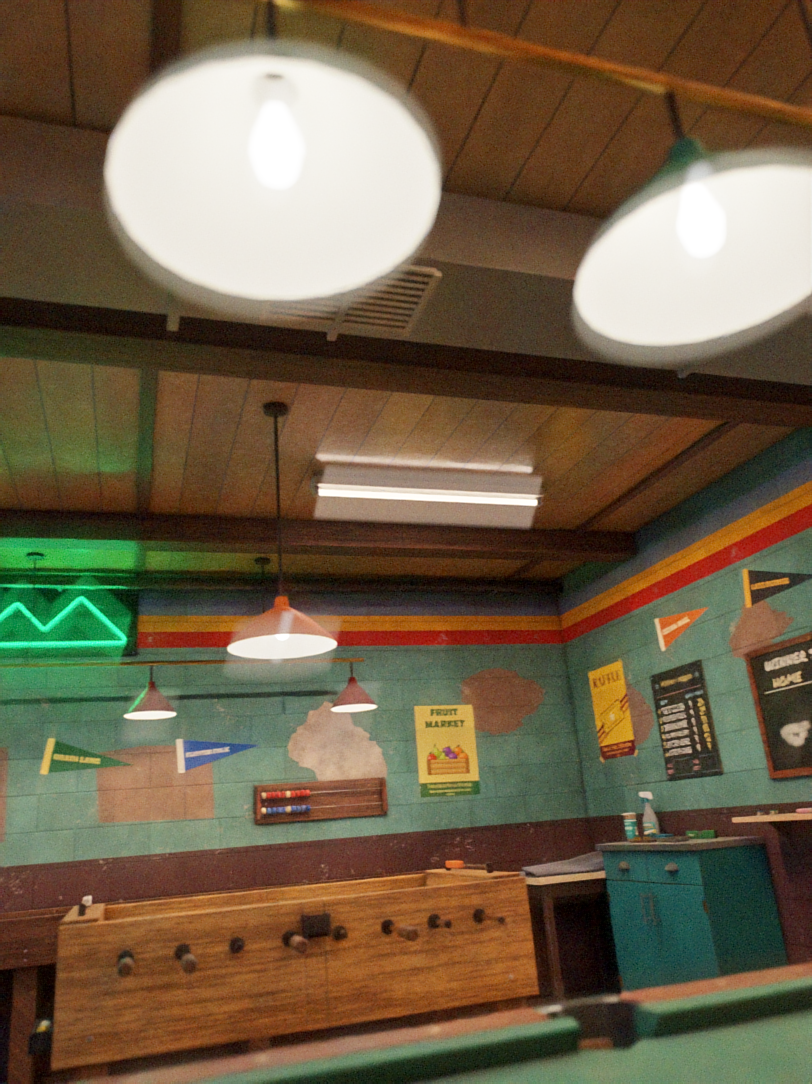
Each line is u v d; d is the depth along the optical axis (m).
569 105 2.064
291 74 0.898
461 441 3.837
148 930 2.304
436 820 5.390
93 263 2.063
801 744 3.911
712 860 4.024
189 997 2.281
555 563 5.821
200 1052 4.553
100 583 5.137
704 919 3.947
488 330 2.483
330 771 5.287
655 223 1.139
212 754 5.103
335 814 5.187
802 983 1.316
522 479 4.326
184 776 5.012
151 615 5.271
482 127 2.108
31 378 3.047
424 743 5.535
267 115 0.891
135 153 0.852
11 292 2.143
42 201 1.858
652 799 5.027
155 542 4.357
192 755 5.065
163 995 2.264
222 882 4.883
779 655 4.059
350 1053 1.120
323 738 5.344
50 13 1.733
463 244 2.197
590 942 5.432
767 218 1.095
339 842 5.160
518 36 1.870
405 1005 2.442
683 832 4.739
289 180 0.894
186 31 1.796
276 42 0.942
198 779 5.031
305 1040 4.626
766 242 1.117
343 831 5.189
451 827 5.405
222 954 2.340
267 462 3.887
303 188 0.992
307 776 5.234
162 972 2.281
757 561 4.237
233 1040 2.279
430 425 3.658
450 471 4.154
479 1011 4.980
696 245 1.054
